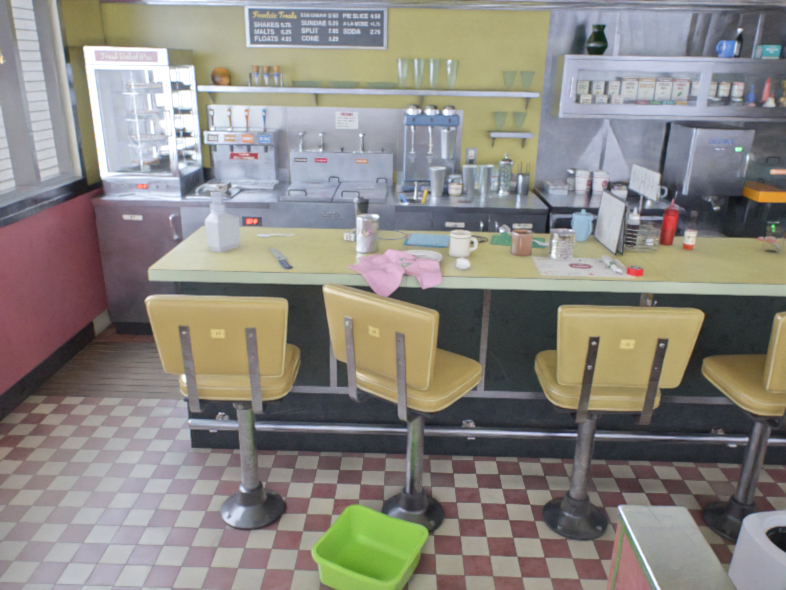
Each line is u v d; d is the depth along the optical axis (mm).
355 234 2826
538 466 2880
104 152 3813
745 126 4241
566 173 4375
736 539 2436
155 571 2251
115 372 3672
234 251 2663
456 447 2933
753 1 3567
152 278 2433
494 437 2750
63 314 3727
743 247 2863
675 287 2393
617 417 2859
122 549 2349
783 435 2870
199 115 4304
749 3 3577
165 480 2738
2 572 2235
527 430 2741
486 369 2795
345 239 2857
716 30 4046
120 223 3876
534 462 2909
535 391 2826
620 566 987
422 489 2525
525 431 2738
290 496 2652
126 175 3857
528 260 2614
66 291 3754
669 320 1965
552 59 4113
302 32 4097
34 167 3398
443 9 4044
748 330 2703
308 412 2890
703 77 3803
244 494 2498
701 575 857
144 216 3857
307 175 4334
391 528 2338
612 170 4361
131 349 3965
